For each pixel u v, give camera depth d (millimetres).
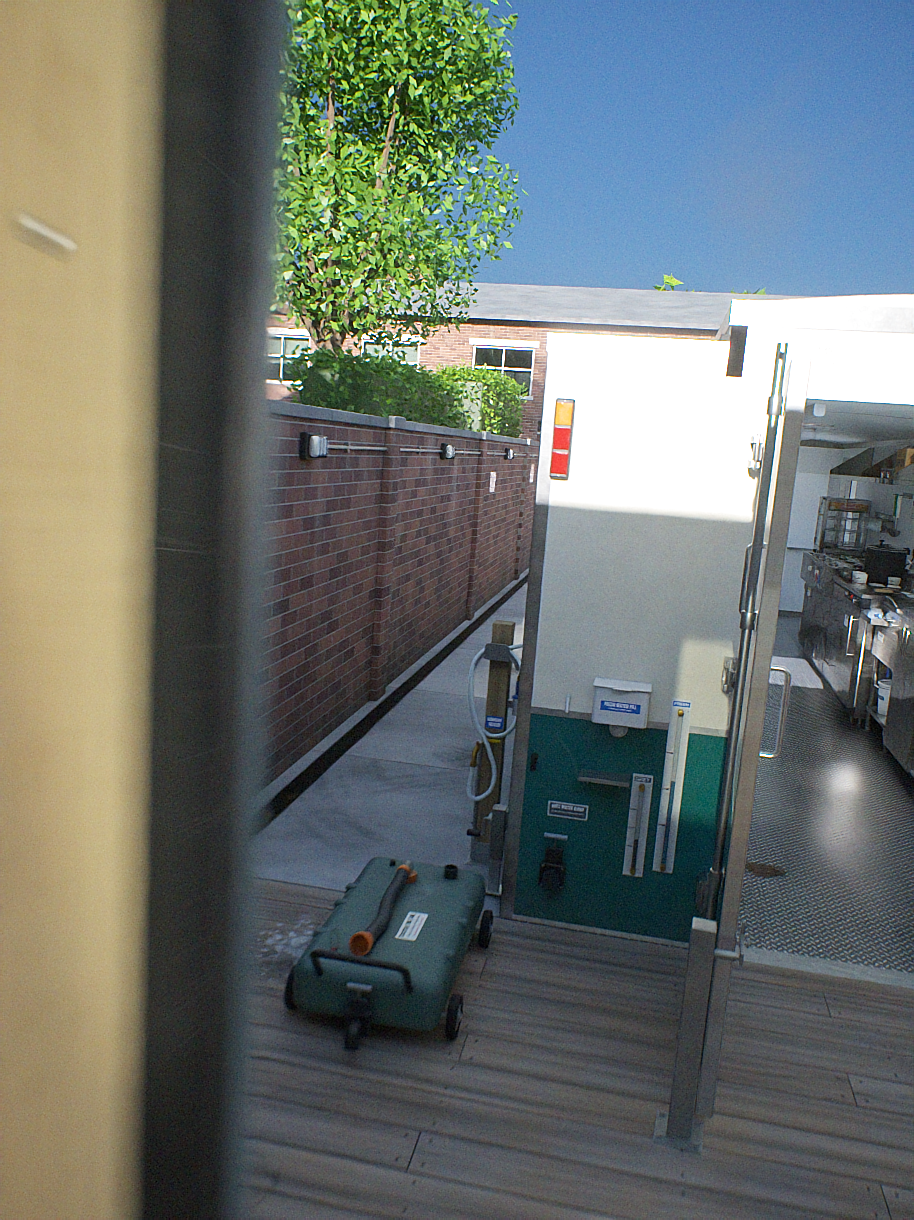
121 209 258
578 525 3269
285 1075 2582
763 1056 2819
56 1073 305
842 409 5891
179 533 265
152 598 269
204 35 243
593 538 3265
